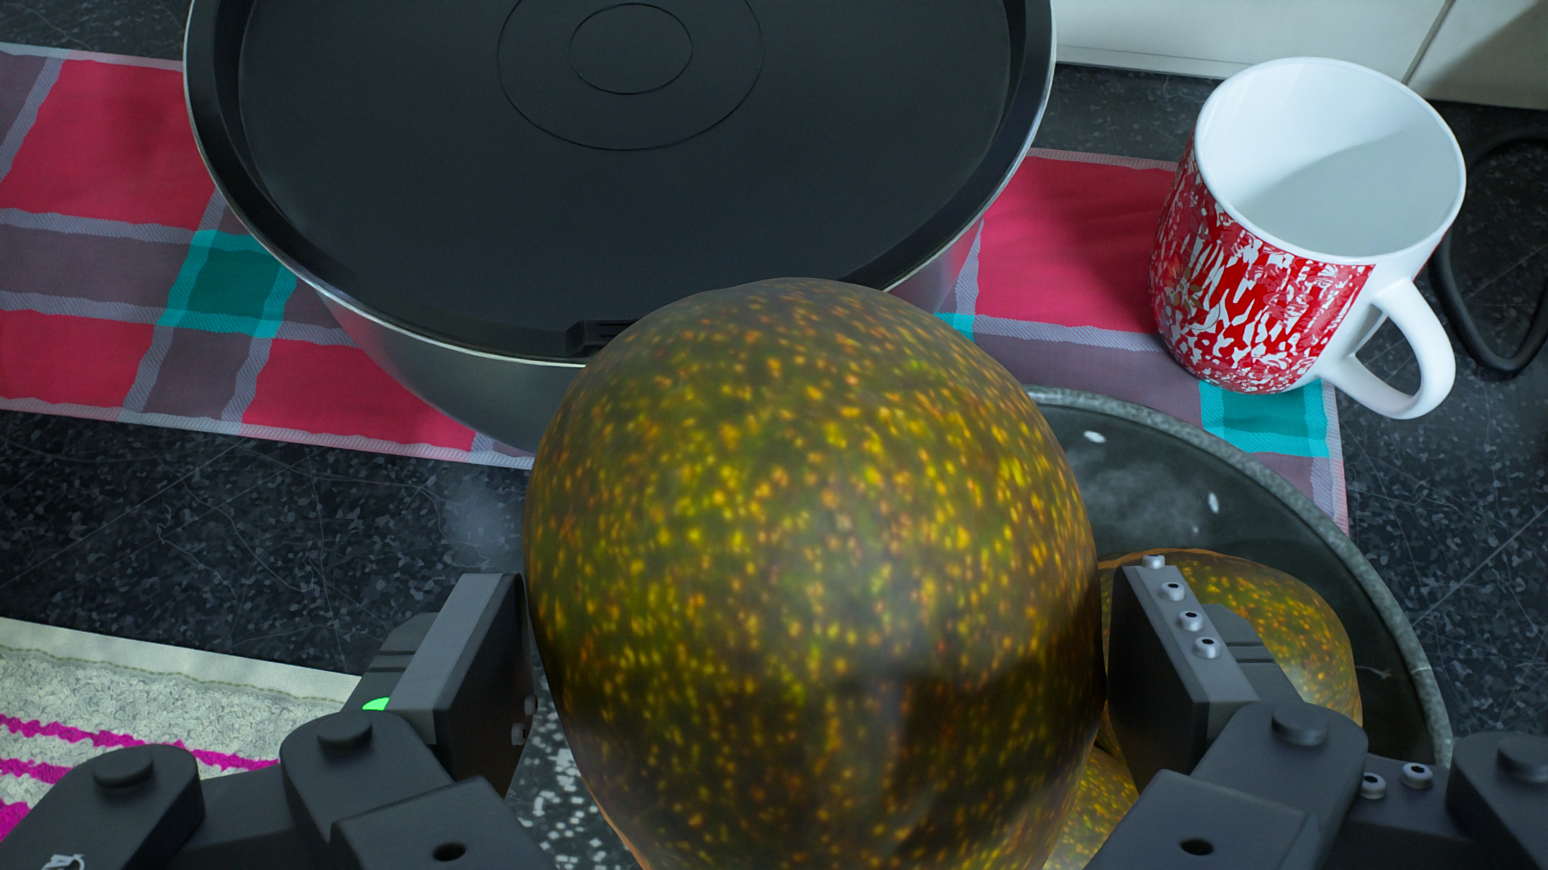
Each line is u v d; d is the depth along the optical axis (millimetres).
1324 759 124
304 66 406
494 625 157
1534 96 558
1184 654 145
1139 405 415
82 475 479
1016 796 156
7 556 464
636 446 151
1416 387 502
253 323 509
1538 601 462
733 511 145
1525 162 554
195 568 463
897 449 148
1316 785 120
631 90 406
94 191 538
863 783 146
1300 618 354
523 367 360
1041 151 553
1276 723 127
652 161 393
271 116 395
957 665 147
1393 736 380
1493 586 464
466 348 342
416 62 411
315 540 468
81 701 436
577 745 165
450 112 401
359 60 410
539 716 439
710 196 387
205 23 391
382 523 471
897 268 352
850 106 404
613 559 150
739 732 146
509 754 164
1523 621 458
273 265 522
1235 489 411
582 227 382
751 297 163
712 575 144
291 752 128
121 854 113
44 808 120
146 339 505
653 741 152
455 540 468
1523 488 482
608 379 159
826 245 377
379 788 122
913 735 145
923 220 378
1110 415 416
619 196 387
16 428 488
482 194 387
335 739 127
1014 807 157
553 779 429
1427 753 368
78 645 445
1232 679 140
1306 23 541
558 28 418
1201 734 137
